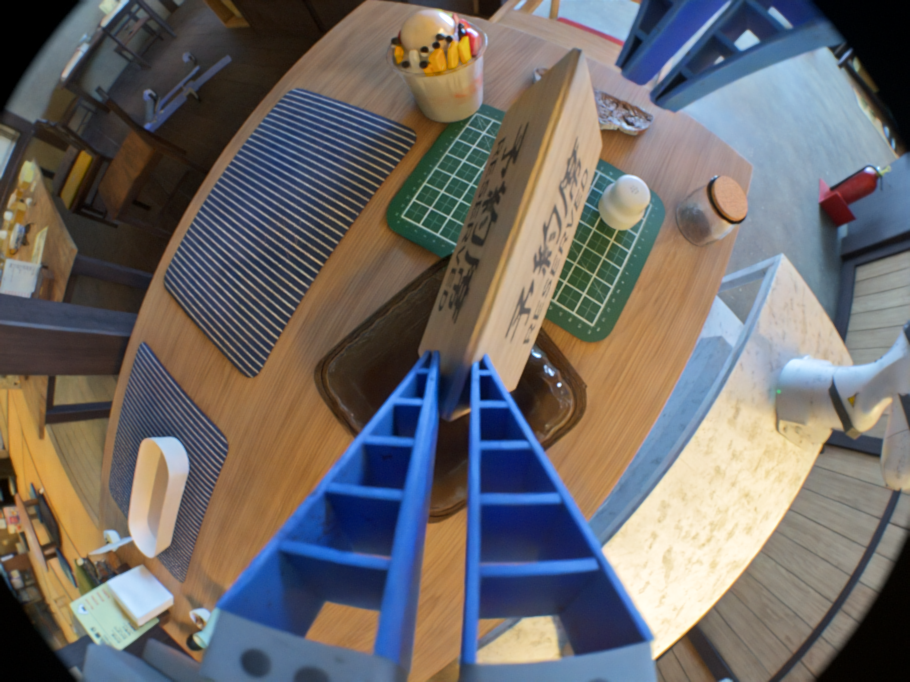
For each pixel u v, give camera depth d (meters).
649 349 0.363
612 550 0.508
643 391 0.361
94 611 0.287
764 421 0.479
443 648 0.370
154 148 0.926
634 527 0.505
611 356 0.368
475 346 0.093
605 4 1.108
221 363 0.430
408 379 0.088
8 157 0.915
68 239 0.652
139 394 0.452
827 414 0.336
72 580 1.442
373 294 0.406
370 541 0.066
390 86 0.422
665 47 0.051
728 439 0.490
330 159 0.422
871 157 0.800
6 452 1.813
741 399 0.490
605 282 0.370
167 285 0.452
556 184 0.096
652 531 0.500
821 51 0.836
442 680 1.043
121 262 1.375
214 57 1.408
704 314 0.355
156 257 1.322
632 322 0.367
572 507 0.052
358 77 0.431
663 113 0.370
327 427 0.405
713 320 0.806
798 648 0.313
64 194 1.027
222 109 1.334
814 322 0.466
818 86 0.885
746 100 0.994
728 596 0.787
